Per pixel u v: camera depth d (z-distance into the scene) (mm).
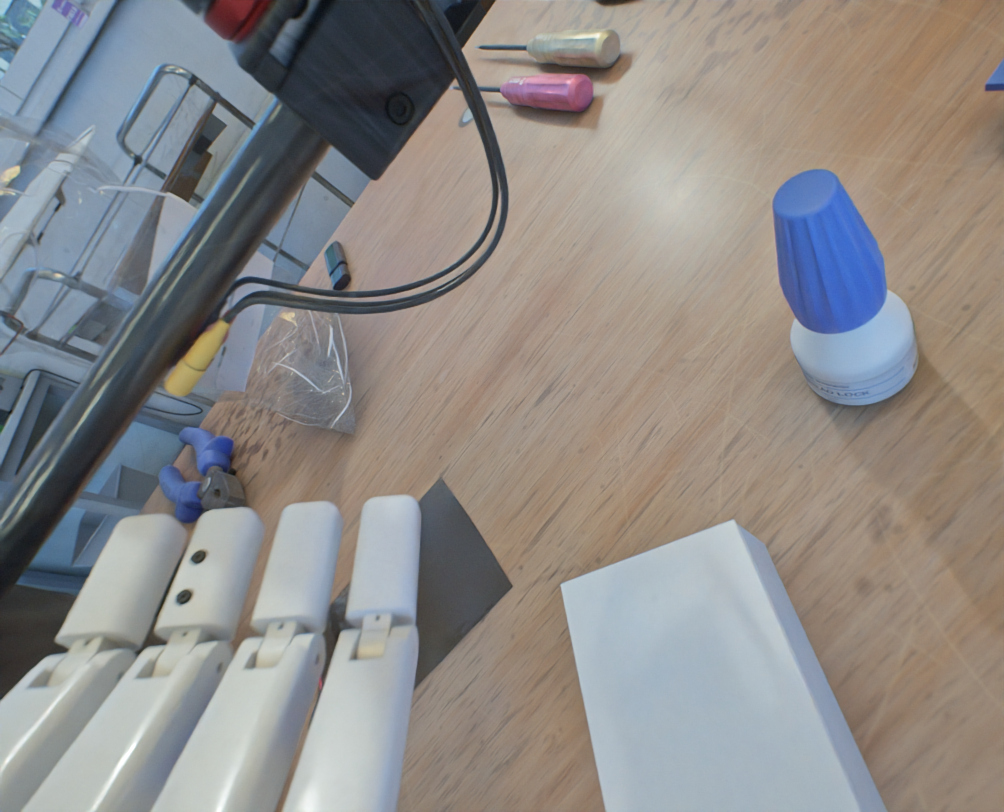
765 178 180
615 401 183
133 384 120
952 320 127
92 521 1894
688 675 110
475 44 411
